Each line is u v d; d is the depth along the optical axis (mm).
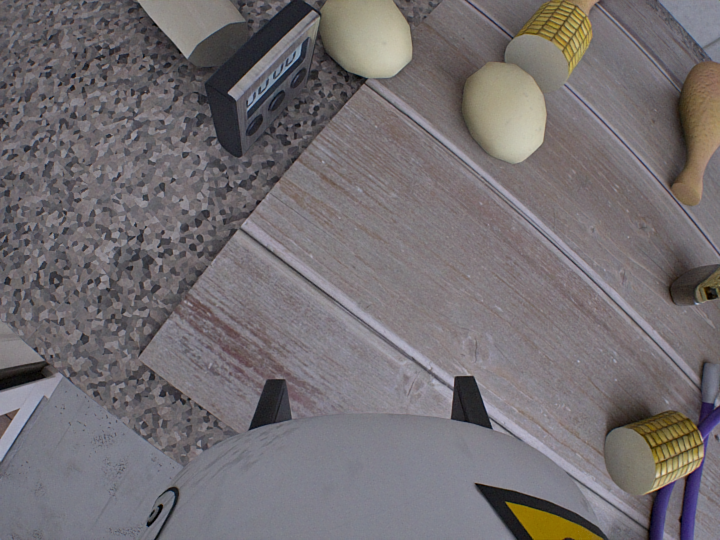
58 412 325
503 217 275
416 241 259
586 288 284
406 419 57
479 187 273
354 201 253
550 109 295
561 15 252
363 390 242
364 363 244
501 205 275
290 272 240
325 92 261
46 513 311
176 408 222
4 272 207
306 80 244
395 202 259
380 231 255
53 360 209
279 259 240
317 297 242
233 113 183
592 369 279
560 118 296
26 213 213
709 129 295
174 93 240
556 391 270
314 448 51
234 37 231
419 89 272
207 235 236
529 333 270
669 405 293
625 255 296
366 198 255
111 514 325
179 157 237
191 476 54
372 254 252
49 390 843
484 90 240
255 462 51
